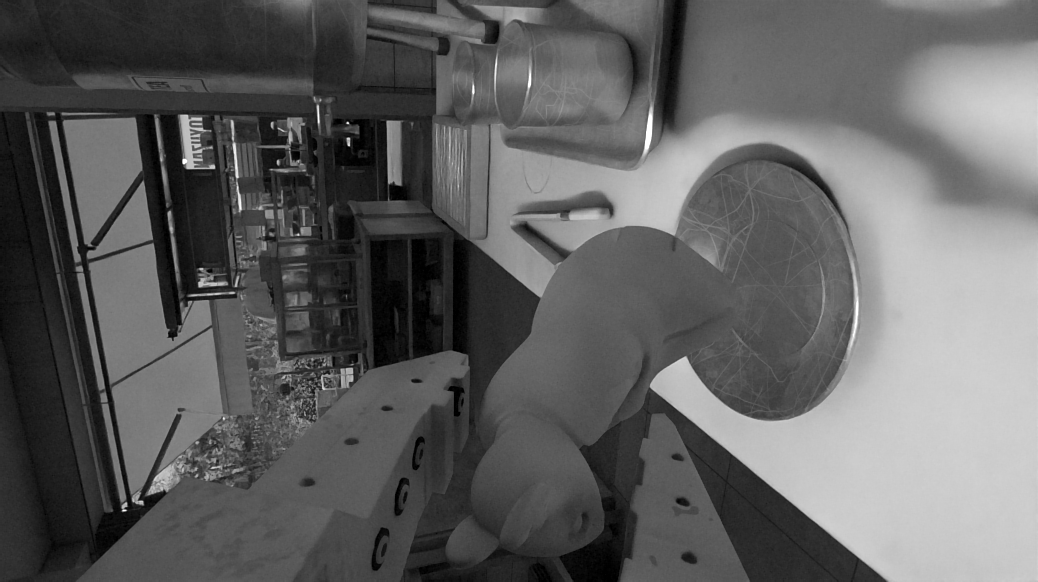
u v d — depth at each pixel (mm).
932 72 209
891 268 229
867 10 231
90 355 5277
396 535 84
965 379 205
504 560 2074
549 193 532
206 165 5840
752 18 288
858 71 236
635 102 389
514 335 3186
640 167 390
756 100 289
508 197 635
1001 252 192
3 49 522
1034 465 187
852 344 227
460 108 523
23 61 538
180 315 5158
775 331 282
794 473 282
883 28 225
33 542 4912
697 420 350
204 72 593
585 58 367
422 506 99
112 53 548
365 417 90
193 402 6930
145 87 614
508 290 3228
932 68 209
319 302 3858
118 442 5541
